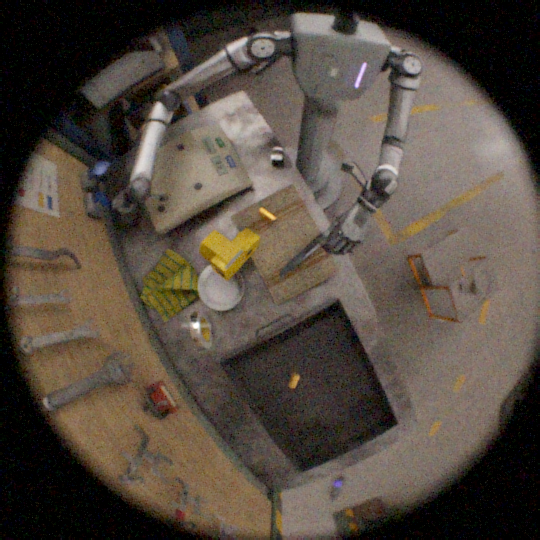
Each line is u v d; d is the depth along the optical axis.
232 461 0.718
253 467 0.765
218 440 0.743
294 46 0.445
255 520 0.487
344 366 0.766
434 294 1.689
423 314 1.683
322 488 1.618
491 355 1.663
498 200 1.724
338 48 0.430
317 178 1.579
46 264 0.362
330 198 1.669
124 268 0.777
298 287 0.789
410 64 0.450
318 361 0.767
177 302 0.778
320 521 1.590
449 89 1.781
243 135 0.815
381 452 1.634
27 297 0.252
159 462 0.362
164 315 0.784
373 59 0.457
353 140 1.736
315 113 0.839
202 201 0.730
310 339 0.770
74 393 0.273
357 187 1.719
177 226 0.802
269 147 0.813
